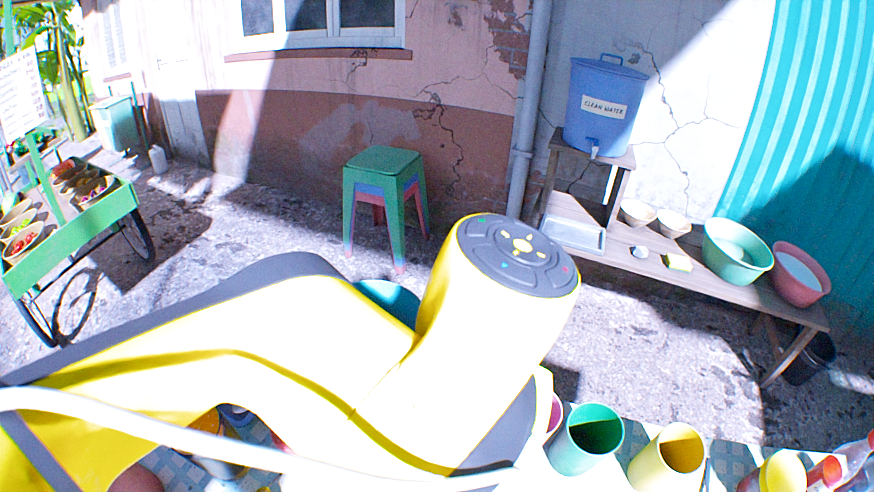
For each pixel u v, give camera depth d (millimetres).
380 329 170
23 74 527
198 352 125
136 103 2492
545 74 1346
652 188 1412
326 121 1923
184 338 121
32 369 60
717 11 890
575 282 172
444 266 176
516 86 1426
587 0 1101
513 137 1565
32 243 765
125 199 1138
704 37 975
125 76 2572
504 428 148
